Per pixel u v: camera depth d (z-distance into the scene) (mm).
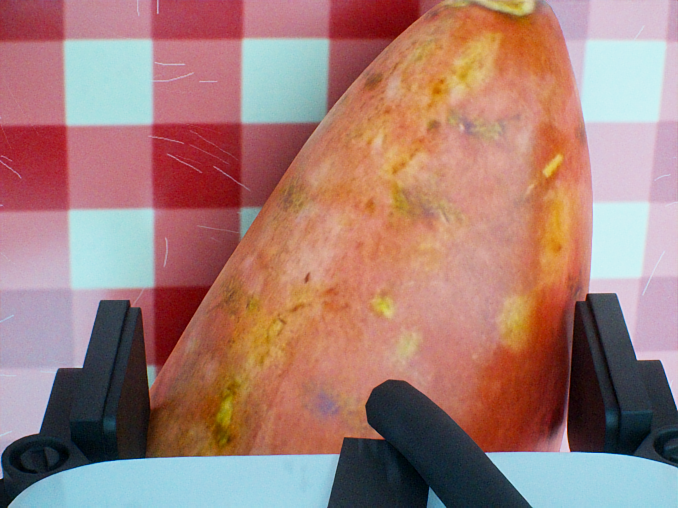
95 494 204
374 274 263
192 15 302
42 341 323
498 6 277
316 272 267
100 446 242
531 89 270
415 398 205
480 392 263
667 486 204
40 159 309
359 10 306
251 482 205
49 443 240
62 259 317
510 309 265
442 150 266
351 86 286
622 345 257
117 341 260
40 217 313
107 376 251
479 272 263
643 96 320
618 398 243
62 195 312
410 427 200
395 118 270
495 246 264
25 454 237
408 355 260
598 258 333
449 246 263
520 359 267
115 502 202
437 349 261
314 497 202
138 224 316
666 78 319
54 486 206
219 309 281
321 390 262
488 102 267
